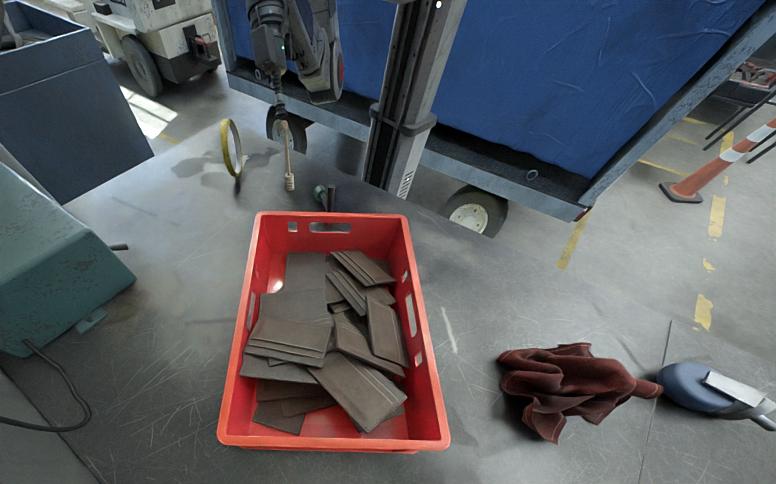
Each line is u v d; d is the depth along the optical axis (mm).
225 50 1563
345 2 1118
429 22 458
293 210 490
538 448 307
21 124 876
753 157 2135
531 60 933
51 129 934
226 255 439
